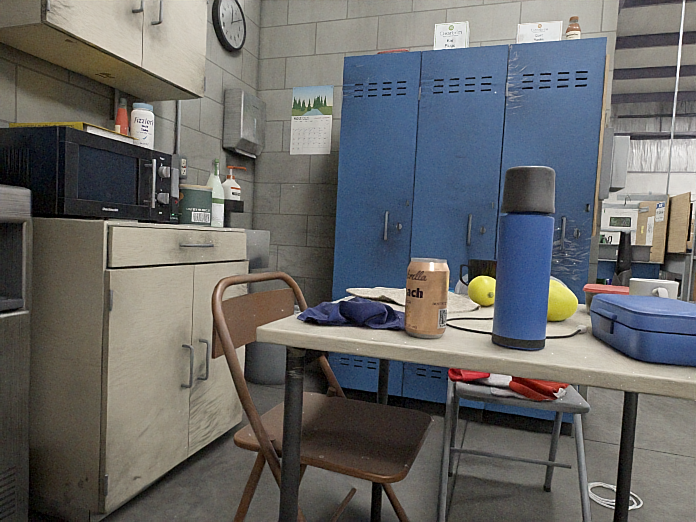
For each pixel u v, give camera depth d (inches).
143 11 66.56
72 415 53.79
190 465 69.55
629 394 46.81
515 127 86.41
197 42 78.16
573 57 82.96
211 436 72.13
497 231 88.07
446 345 26.80
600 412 101.14
